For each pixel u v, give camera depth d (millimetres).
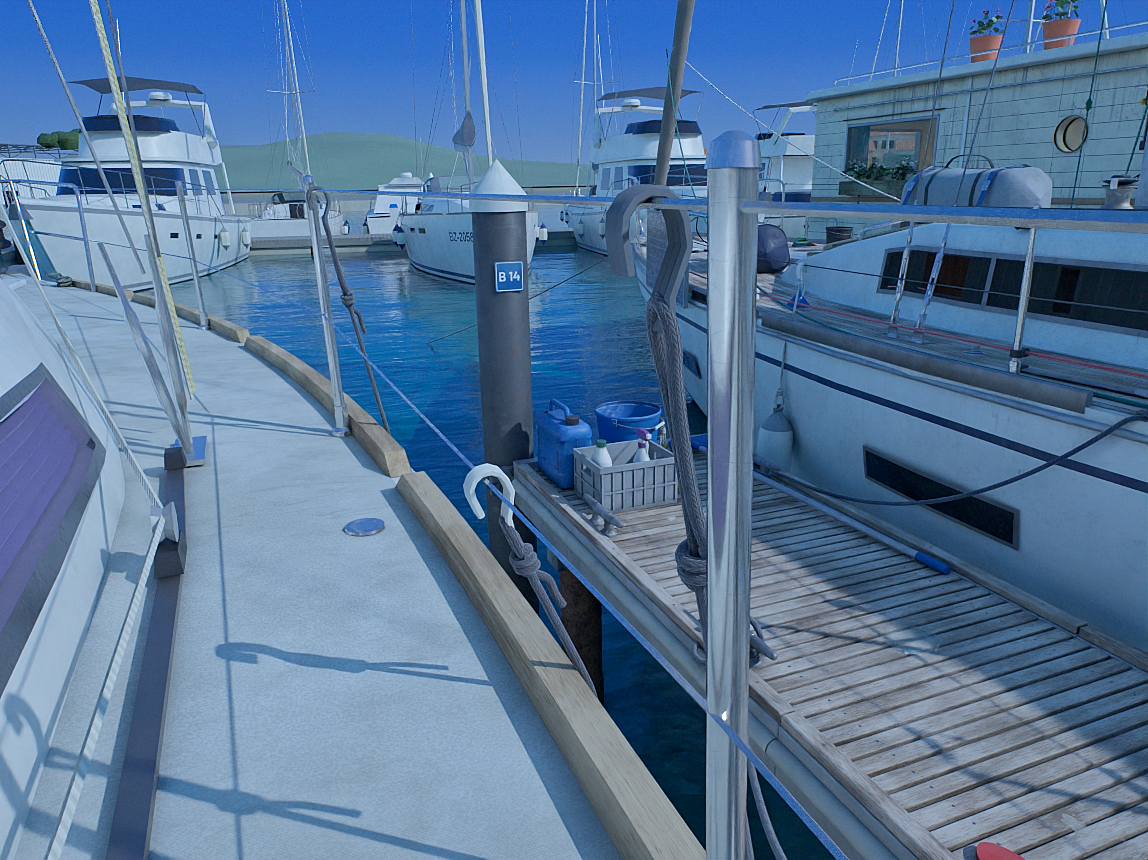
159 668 1026
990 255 3321
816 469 3653
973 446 2665
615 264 484
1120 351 2806
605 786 809
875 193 8955
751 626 2176
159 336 3426
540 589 943
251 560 1375
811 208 341
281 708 986
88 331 3492
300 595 1260
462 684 1040
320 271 1961
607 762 835
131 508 1586
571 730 891
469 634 1157
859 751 1691
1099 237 2921
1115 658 2001
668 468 2988
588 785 846
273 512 1579
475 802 840
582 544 2779
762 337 3841
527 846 785
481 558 1292
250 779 867
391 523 1537
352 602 1241
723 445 428
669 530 2795
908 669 1977
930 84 8295
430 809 829
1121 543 2247
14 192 5448
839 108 9467
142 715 935
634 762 835
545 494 3107
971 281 3437
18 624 960
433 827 806
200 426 2137
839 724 1784
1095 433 2259
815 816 1690
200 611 1207
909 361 2862
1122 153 6601
